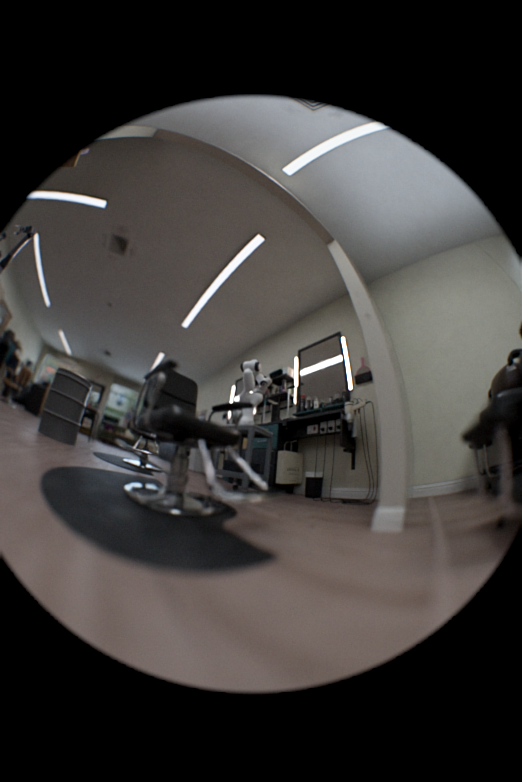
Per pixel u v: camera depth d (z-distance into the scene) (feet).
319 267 6.621
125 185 2.490
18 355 7.651
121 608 0.260
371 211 3.410
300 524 2.430
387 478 1.964
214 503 2.924
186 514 2.141
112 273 6.864
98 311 9.589
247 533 1.932
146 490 2.546
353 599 0.506
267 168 2.773
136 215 4.107
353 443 5.299
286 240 5.677
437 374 3.700
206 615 0.431
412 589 0.348
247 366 6.072
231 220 4.995
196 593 0.619
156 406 3.786
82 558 0.459
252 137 1.493
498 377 1.335
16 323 5.807
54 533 0.474
